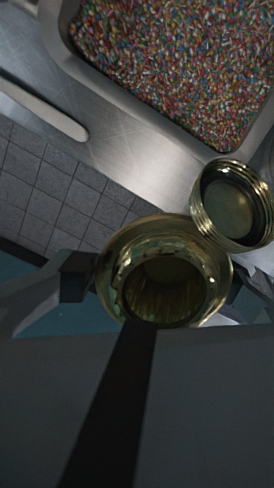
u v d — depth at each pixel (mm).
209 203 92
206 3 124
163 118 124
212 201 93
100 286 82
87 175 1057
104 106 176
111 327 1084
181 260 116
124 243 80
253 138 129
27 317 57
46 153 1016
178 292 109
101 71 132
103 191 1090
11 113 177
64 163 1034
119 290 70
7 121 962
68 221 1145
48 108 168
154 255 70
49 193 1087
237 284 99
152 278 114
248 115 142
